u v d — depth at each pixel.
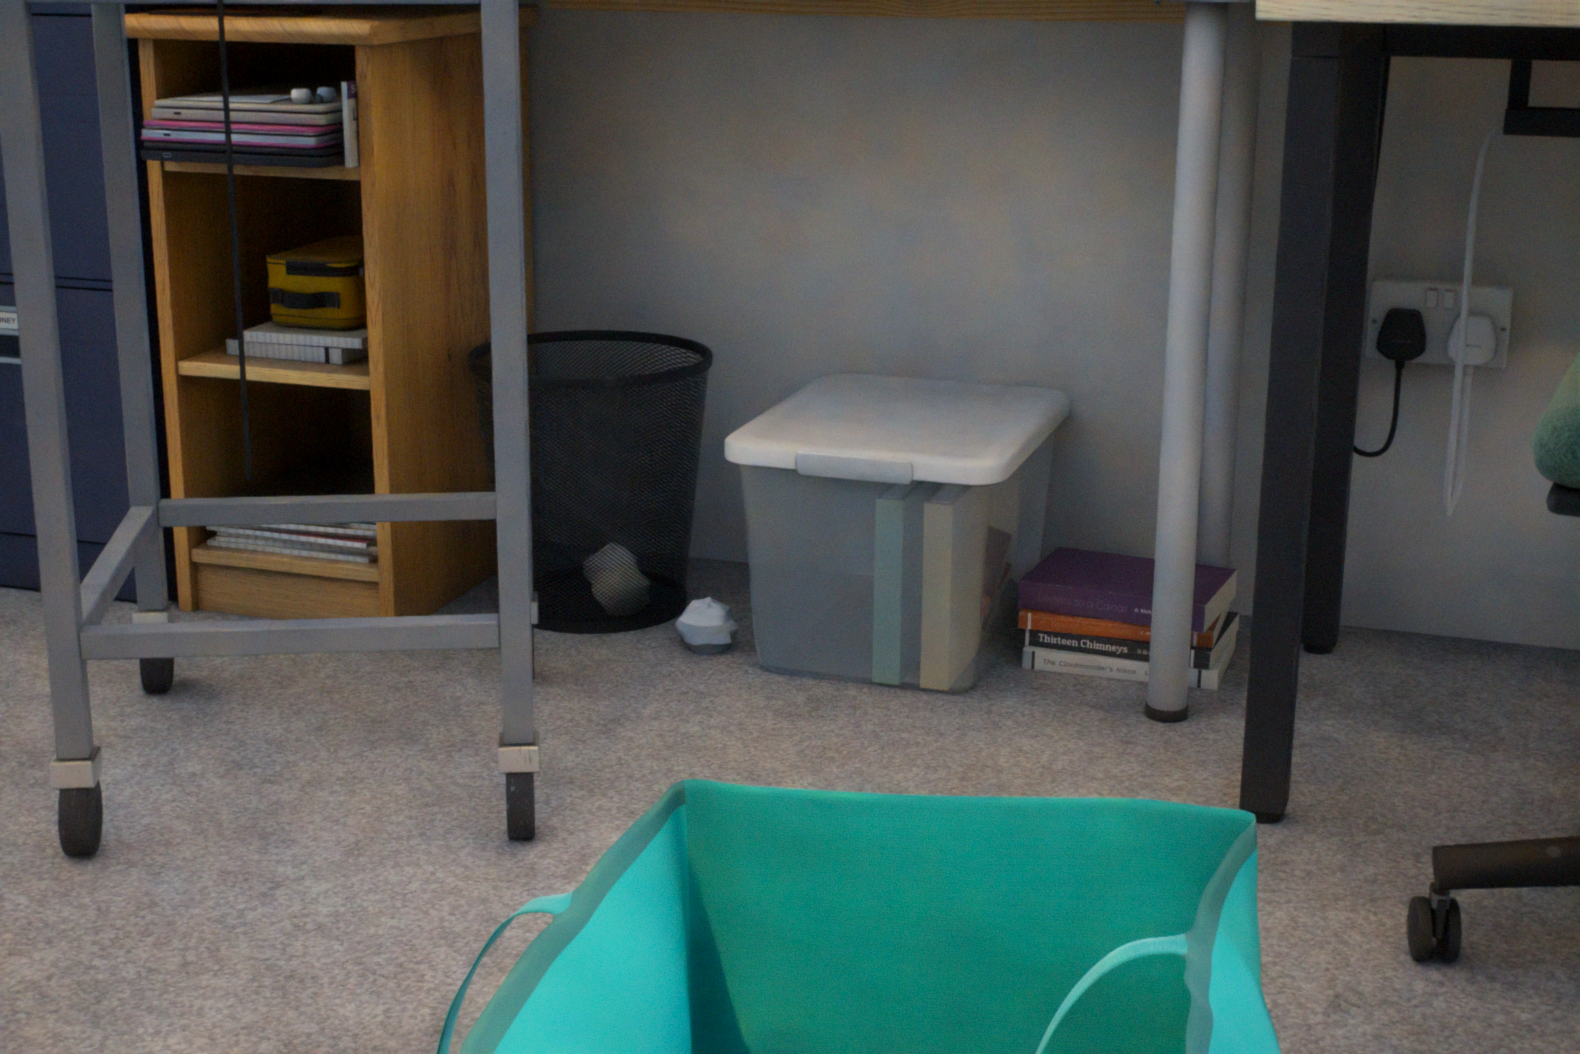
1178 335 2.129
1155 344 2.523
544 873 1.881
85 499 2.563
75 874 1.874
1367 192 2.289
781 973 1.132
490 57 1.759
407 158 2.397
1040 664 2.380
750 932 1.129
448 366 2.535
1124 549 2.597
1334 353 2.342
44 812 2.000
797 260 2.635
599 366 2.649
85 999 1.663
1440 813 2.016
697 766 2.114
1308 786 2.075
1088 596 2.356
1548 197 2.346
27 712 2.243
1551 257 2.361
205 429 2.546
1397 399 2.397
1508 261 2.376
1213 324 2.399
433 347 2.496
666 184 2.664
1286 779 1.969
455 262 2.528
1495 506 2.447
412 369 2.453
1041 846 1.088
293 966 1.716
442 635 1.887
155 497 2.241
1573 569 2.437
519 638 1.894
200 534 2.556
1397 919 1.806
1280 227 1.845
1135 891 1.089
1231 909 1.016
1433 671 2.386
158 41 2.389
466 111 2.518
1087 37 2.458
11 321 2.531
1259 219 2.449
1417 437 2.455
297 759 2.126
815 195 2.607
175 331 2.471
